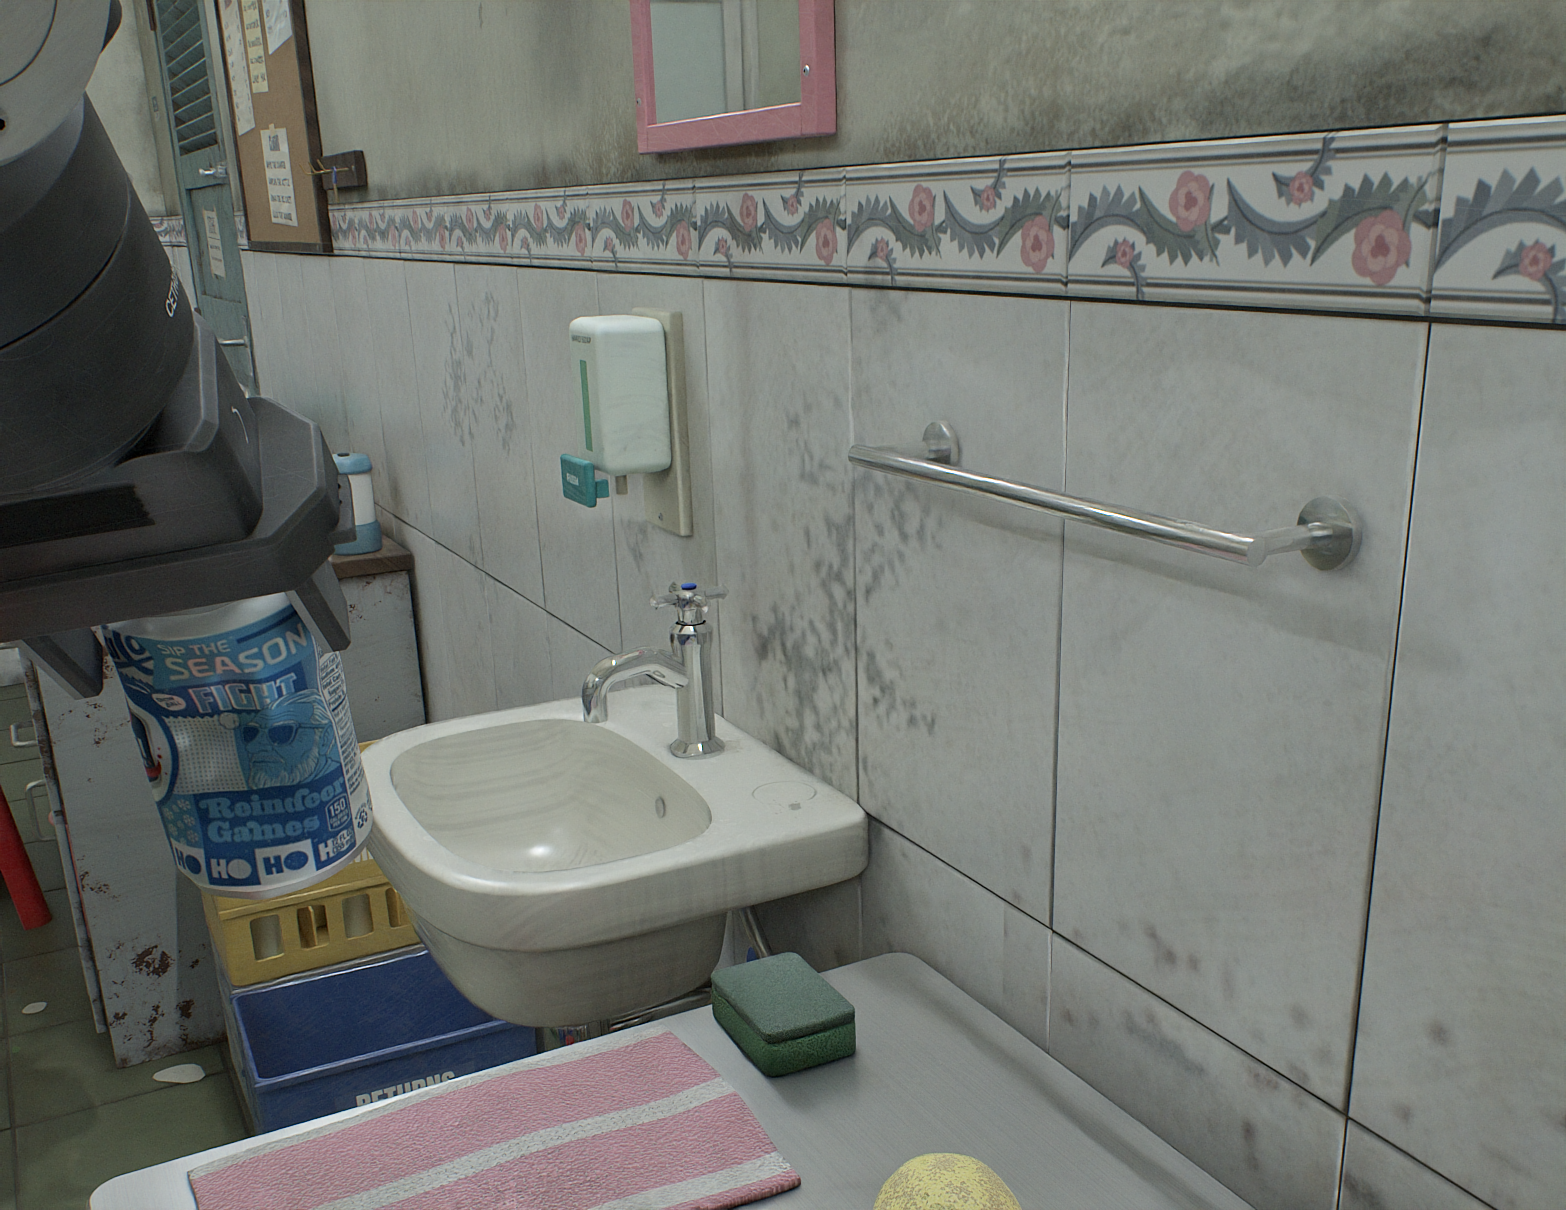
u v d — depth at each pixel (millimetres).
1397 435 671
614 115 1366
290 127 2520
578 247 1494
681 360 1327
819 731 1225
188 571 414
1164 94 758
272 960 2105
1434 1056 716
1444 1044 709
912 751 1099
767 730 1313
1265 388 735
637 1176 834
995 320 918
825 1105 903
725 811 1167
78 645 469
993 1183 720
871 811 1171
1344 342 687
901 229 984
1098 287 824
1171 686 835
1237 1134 854
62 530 391
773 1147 855
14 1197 2049
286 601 482
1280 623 754
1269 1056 818
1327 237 681
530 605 1862
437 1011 2222
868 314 1045
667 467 1357
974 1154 853
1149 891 884
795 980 985
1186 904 857
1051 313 870
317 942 2137
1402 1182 749
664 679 1258
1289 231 700
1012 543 944
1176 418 793
